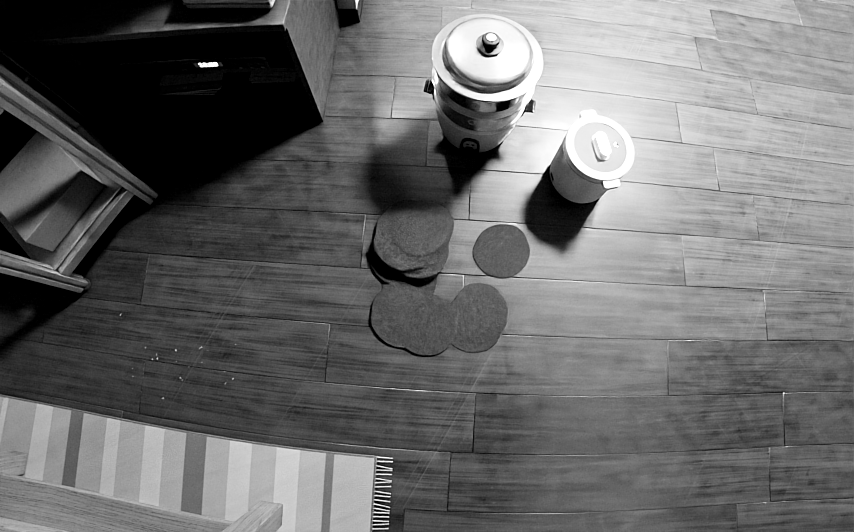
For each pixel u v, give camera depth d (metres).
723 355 1.114
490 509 1.025
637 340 1.130
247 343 1.133
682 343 1.125
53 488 0.892
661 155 1.269
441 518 1.020
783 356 1.109
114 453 1.046
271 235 1.209
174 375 1.109
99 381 1.101
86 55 0.972
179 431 1.066
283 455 1.055
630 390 1.097
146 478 1.031
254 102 1.231
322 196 1.237
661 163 1.262
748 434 1.056
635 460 1.049
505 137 1.200
